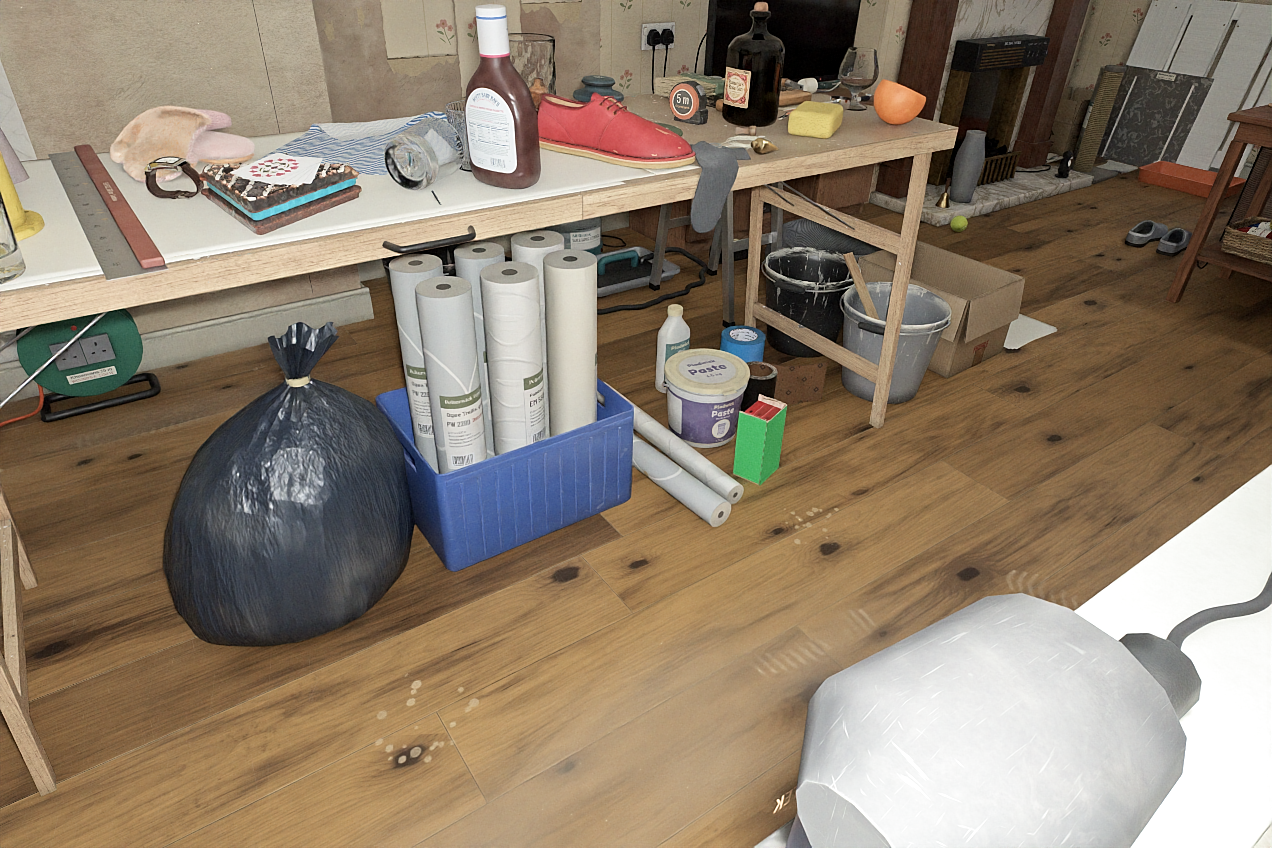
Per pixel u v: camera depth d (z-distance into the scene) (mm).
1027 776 175
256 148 1320
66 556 1548
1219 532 452
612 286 2630
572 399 1585
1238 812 309
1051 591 1545
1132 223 3468
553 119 1338
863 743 188
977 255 3082
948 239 3227
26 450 1836
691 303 2629
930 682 194
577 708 1288
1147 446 1986
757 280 2228
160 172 1135
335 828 1111
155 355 2152
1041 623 214
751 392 2005
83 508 1670
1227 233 2641
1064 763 180
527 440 1554
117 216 990
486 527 1524
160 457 1828
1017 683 194
